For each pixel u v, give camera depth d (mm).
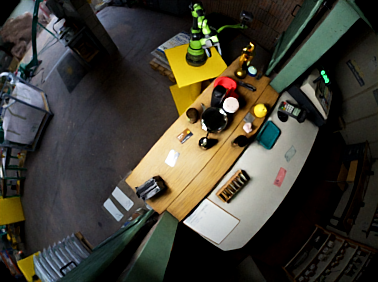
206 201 778
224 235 743
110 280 242
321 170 1598
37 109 1419
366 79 475
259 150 804
